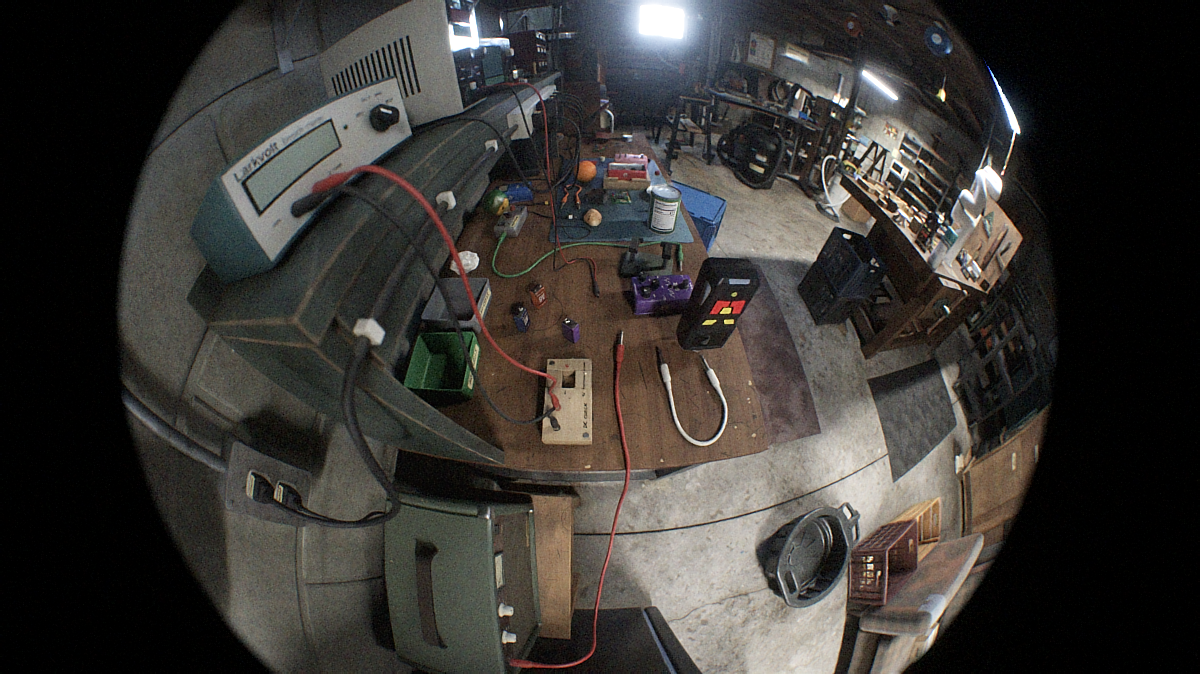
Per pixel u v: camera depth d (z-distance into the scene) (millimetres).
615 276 577
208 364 75
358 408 167
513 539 354
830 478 838
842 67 2042
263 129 98
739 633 480
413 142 203
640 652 322
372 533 274
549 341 486
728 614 559
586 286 562
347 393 95
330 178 100
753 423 377
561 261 610
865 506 681
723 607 587
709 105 2297
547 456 367
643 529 850
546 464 360
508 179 904
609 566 764
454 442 226
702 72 3117
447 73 195
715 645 465
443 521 262
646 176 799
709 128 2477
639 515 887
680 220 703
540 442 380
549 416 314
